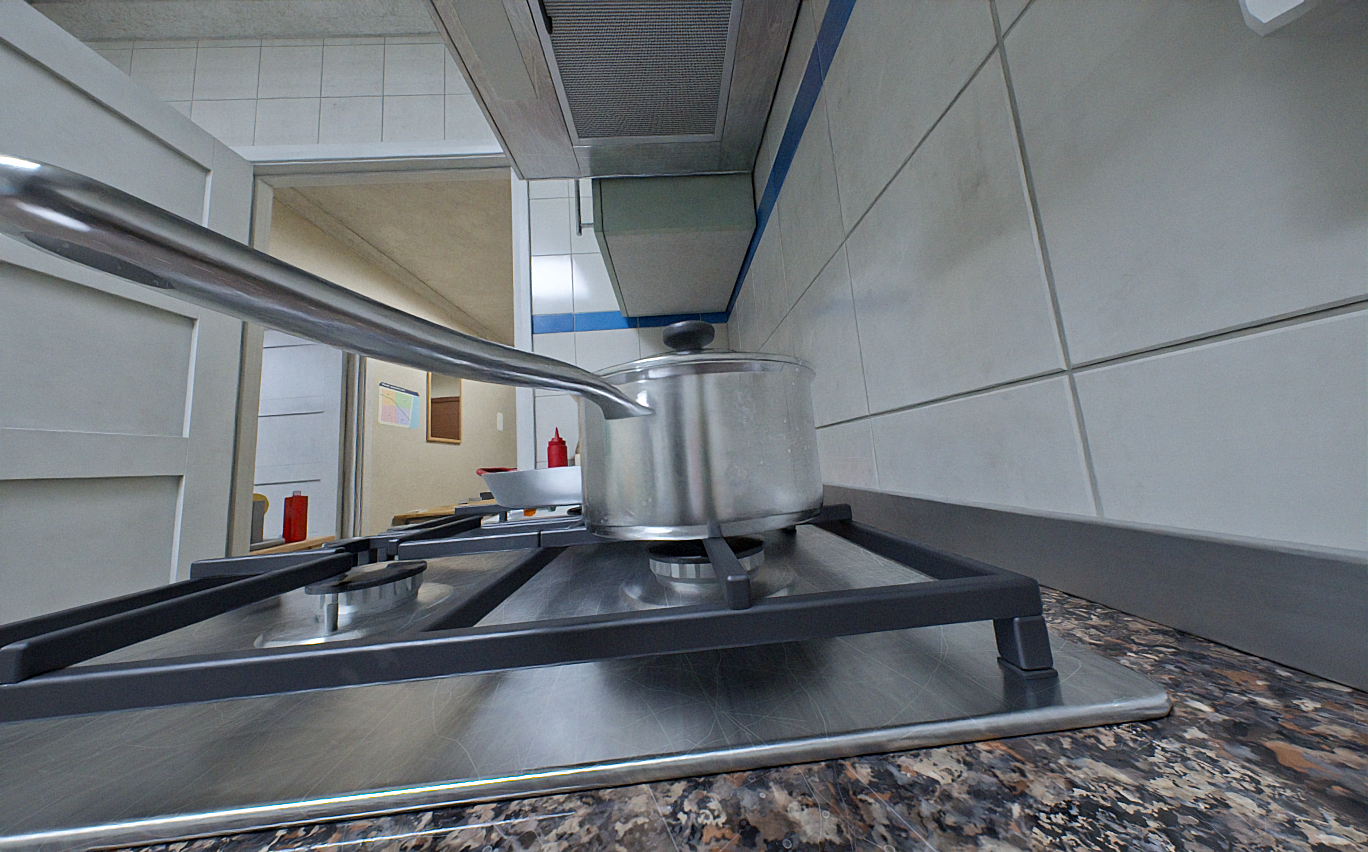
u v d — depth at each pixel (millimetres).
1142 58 161
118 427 889
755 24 510
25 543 751
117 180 917
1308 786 84
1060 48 192
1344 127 116
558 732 112
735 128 669
